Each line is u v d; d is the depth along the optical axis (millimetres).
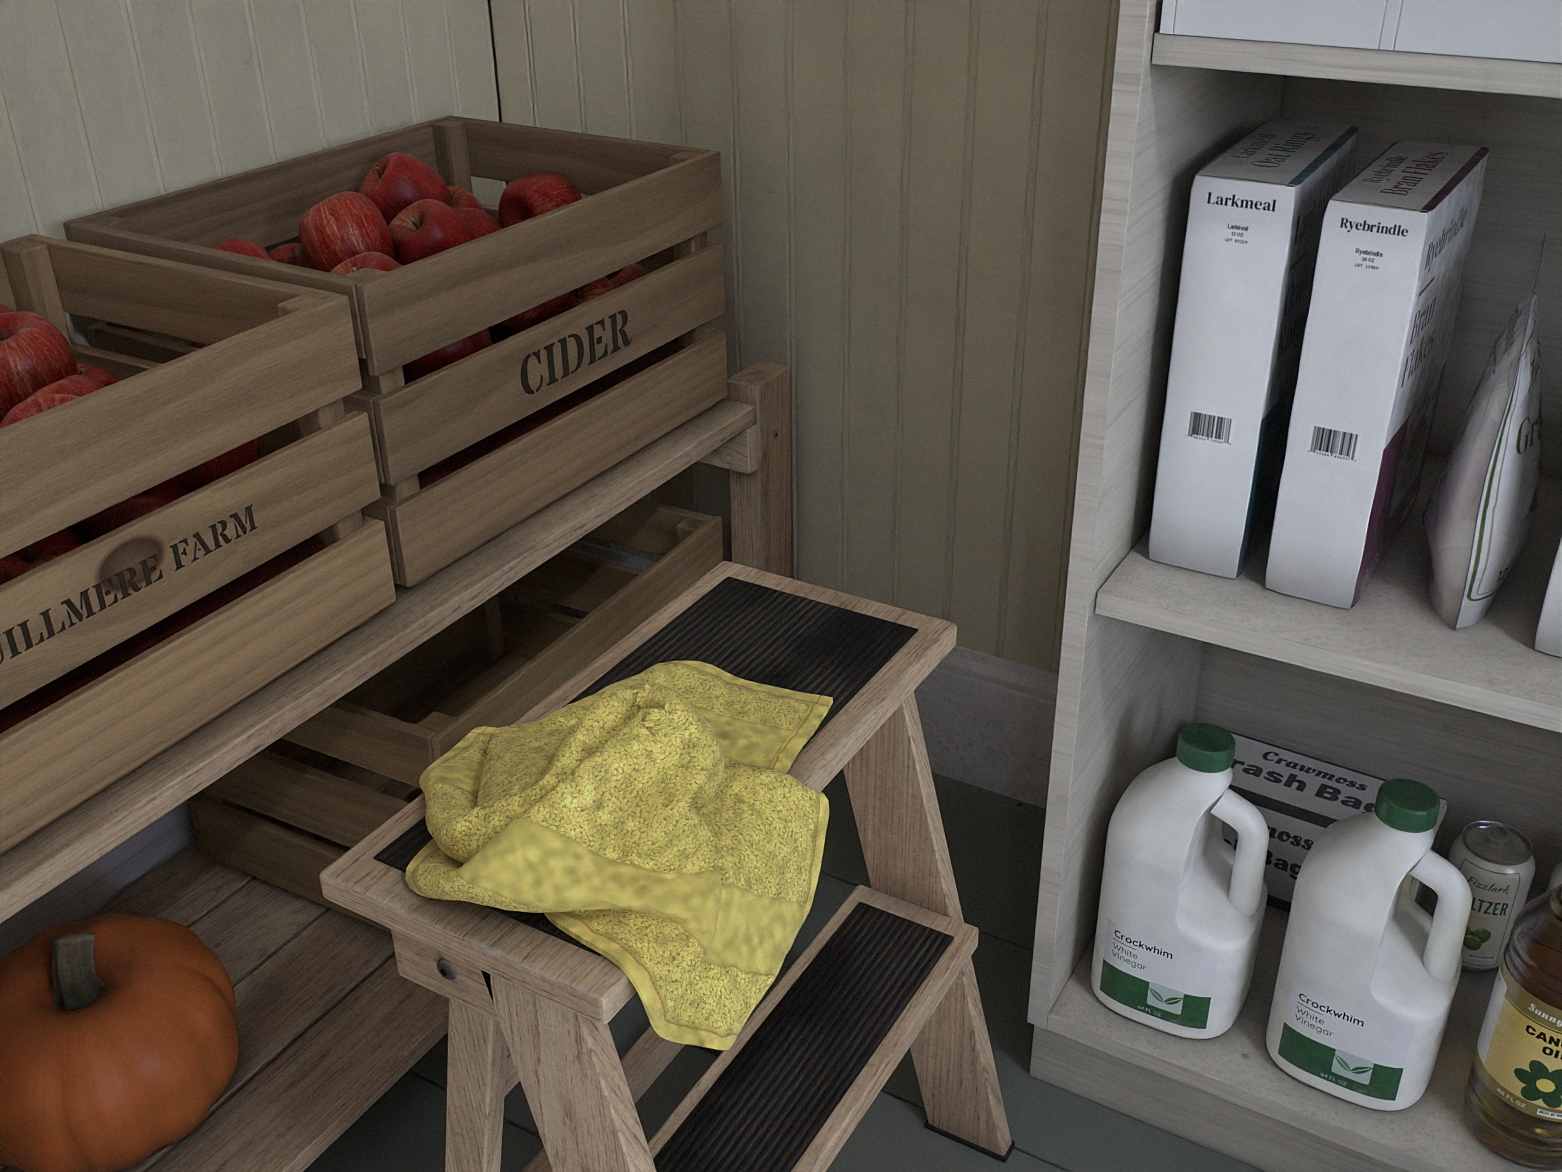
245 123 1372
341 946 1359
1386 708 1396
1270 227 968
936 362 1514
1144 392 1063
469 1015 900
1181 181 1019
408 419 1113
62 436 856
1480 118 1149
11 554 900
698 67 1509
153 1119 1116
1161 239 1010
